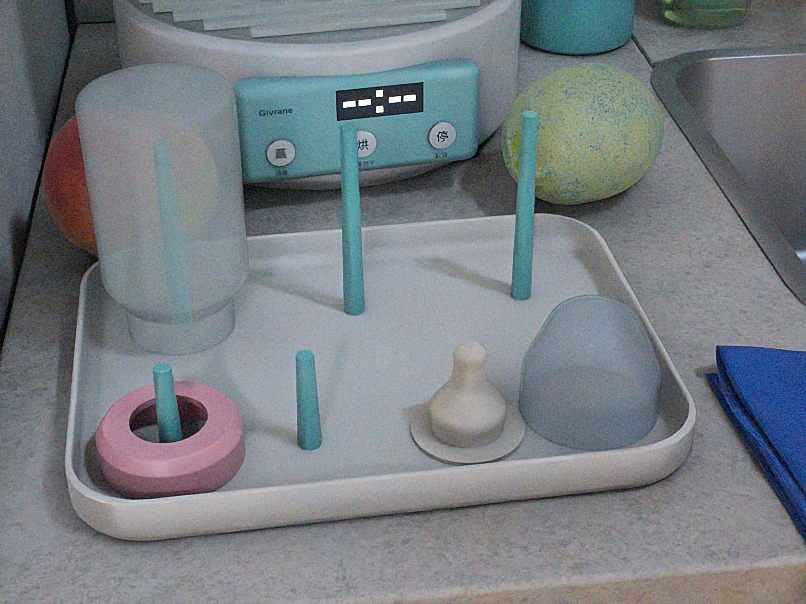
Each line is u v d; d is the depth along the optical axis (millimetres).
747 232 696
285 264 659
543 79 700
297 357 518
